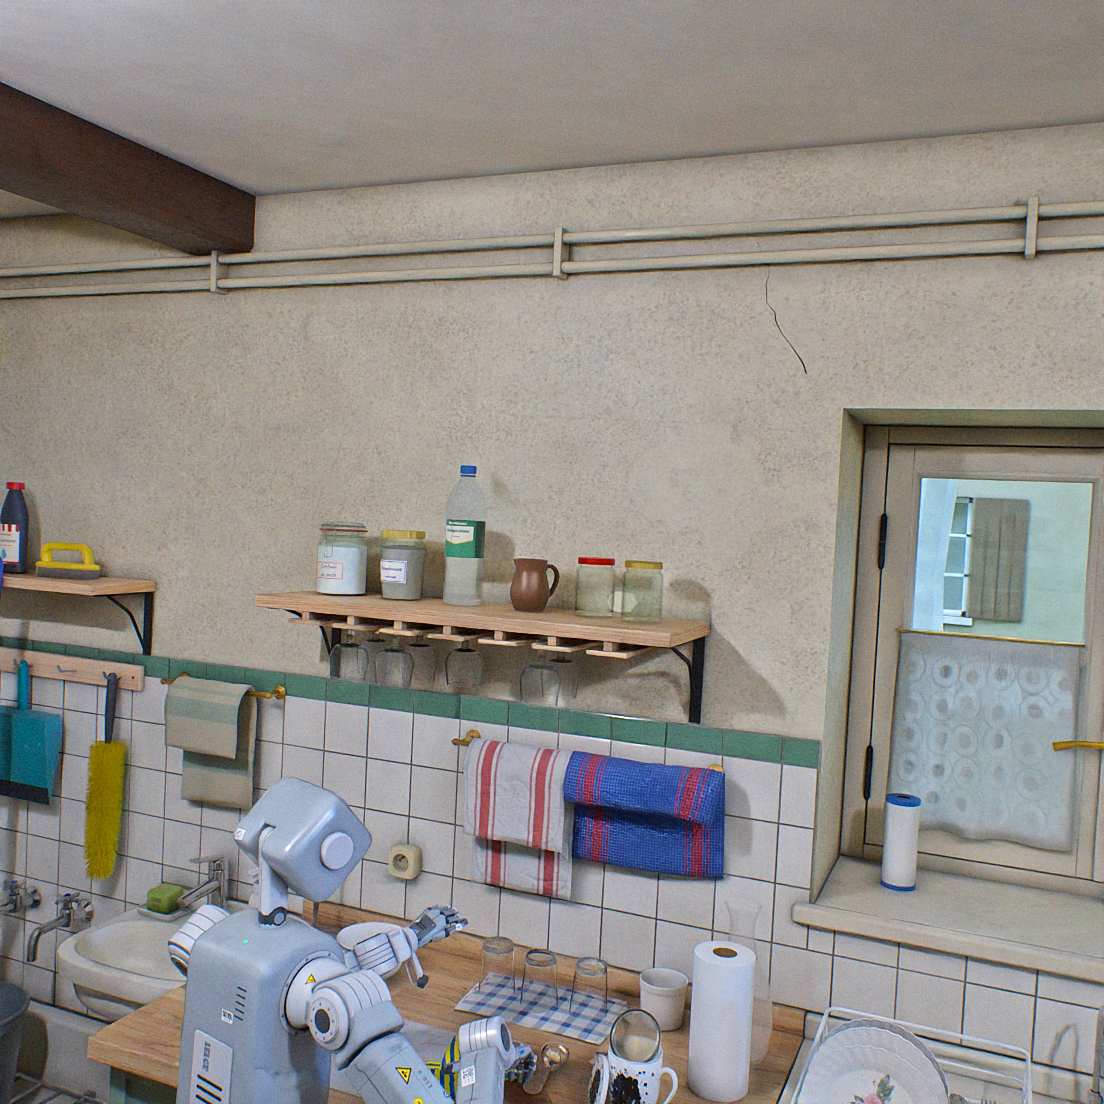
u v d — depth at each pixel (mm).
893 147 1871
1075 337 1764
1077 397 1764
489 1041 1426
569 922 2131
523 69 1646
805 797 1942
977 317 1822
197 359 2489
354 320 2317
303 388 2372
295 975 1363
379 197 2286
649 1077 1623
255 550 2432
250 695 2357
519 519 2169
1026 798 2079
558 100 1763
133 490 2572
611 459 2088
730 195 1987
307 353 2367
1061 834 2051
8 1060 2432
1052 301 1776
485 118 1861
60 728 2620
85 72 1744
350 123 1918
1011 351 1802
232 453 2453
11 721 2622
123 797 2553
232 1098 1338
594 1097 1645
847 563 2095
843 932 1920
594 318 2097
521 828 2071
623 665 2086
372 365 2301
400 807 2281
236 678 2448
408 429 2268
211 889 2389
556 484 2135
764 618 1975
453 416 2225
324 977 1351
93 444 2621
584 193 2101
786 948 1961
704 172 2005
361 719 2316
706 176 2004
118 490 2591
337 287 2332
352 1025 1293
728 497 1998
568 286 2118
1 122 1806
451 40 1556
